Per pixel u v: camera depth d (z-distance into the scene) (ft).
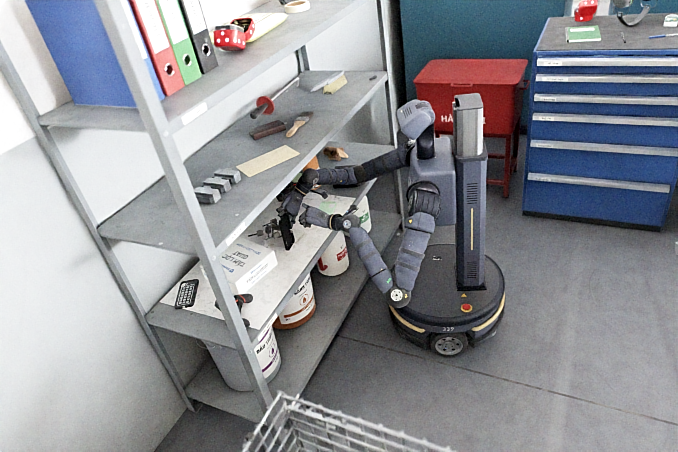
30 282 4.888
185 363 7.112
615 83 7.562
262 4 7.561
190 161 6.435
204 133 6.810
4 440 4.873
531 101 8.319
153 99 3.825
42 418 5.208
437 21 11.517
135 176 5.859
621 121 7.731
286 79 8.425
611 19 8.516
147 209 5.582
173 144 4.074
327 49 9.543
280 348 7.420
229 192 5.615
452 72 9.736
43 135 4.644
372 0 11.053
